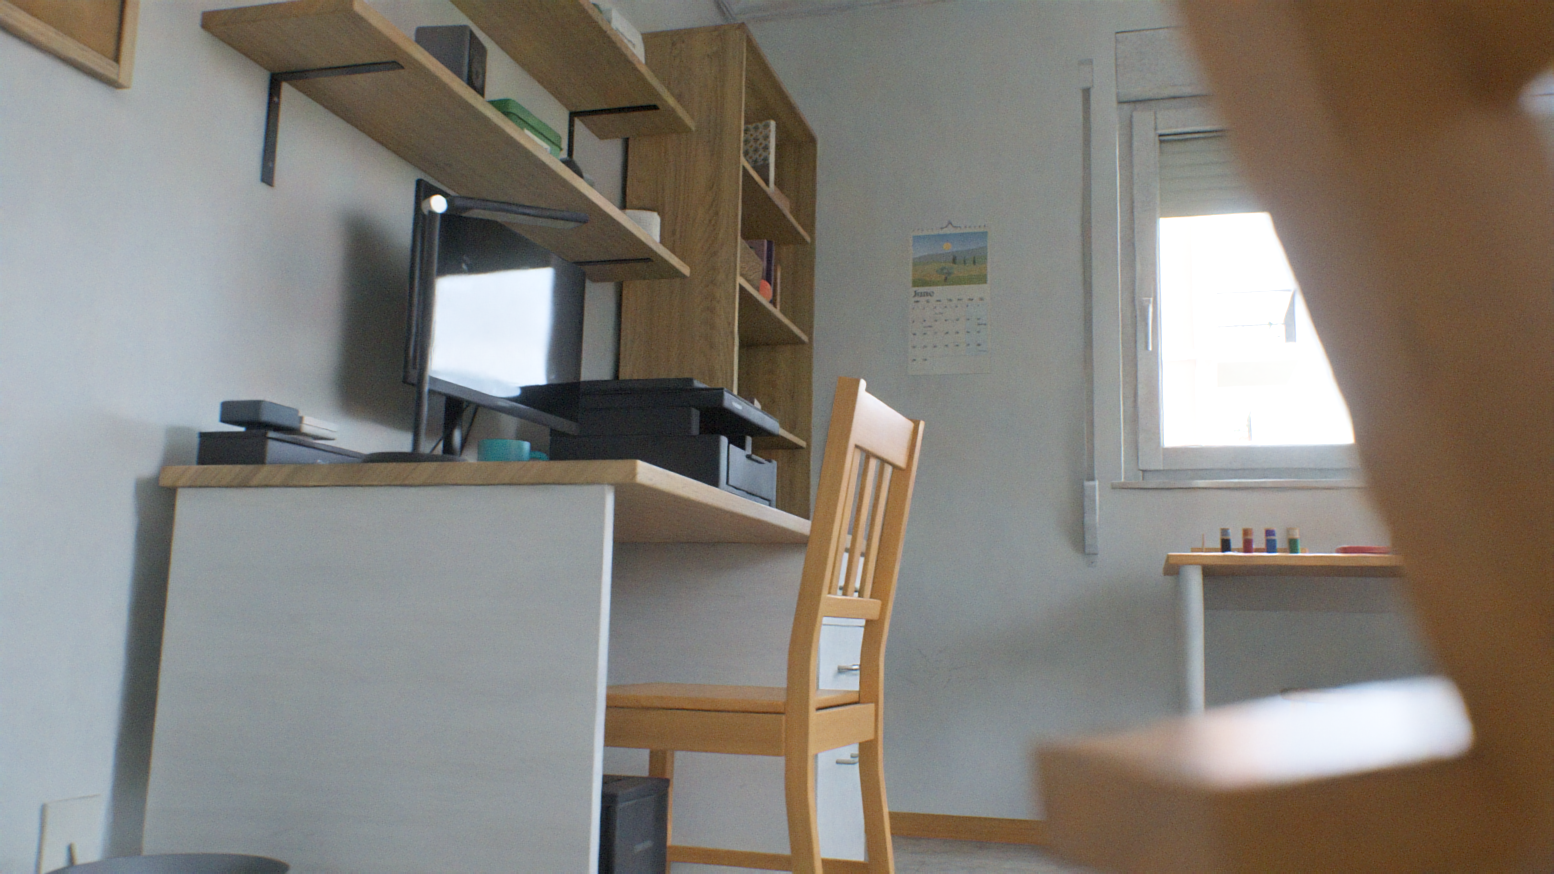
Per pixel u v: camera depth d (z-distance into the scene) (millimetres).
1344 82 173
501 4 2408
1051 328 3680
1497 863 186
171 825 1545
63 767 1515
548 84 2759
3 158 1450
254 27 1753
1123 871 204
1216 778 180
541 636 1457
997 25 3861
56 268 1518
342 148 2070
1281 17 174
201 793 1541
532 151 2190
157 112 1679
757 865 2093
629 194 3159
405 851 1461
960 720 3580
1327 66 172
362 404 2110
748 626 2387
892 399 3771
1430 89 176
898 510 2090
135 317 1636
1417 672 3298
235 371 1815
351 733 1501
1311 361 191
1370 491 189
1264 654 3400
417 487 1528
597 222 2562
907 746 3607
